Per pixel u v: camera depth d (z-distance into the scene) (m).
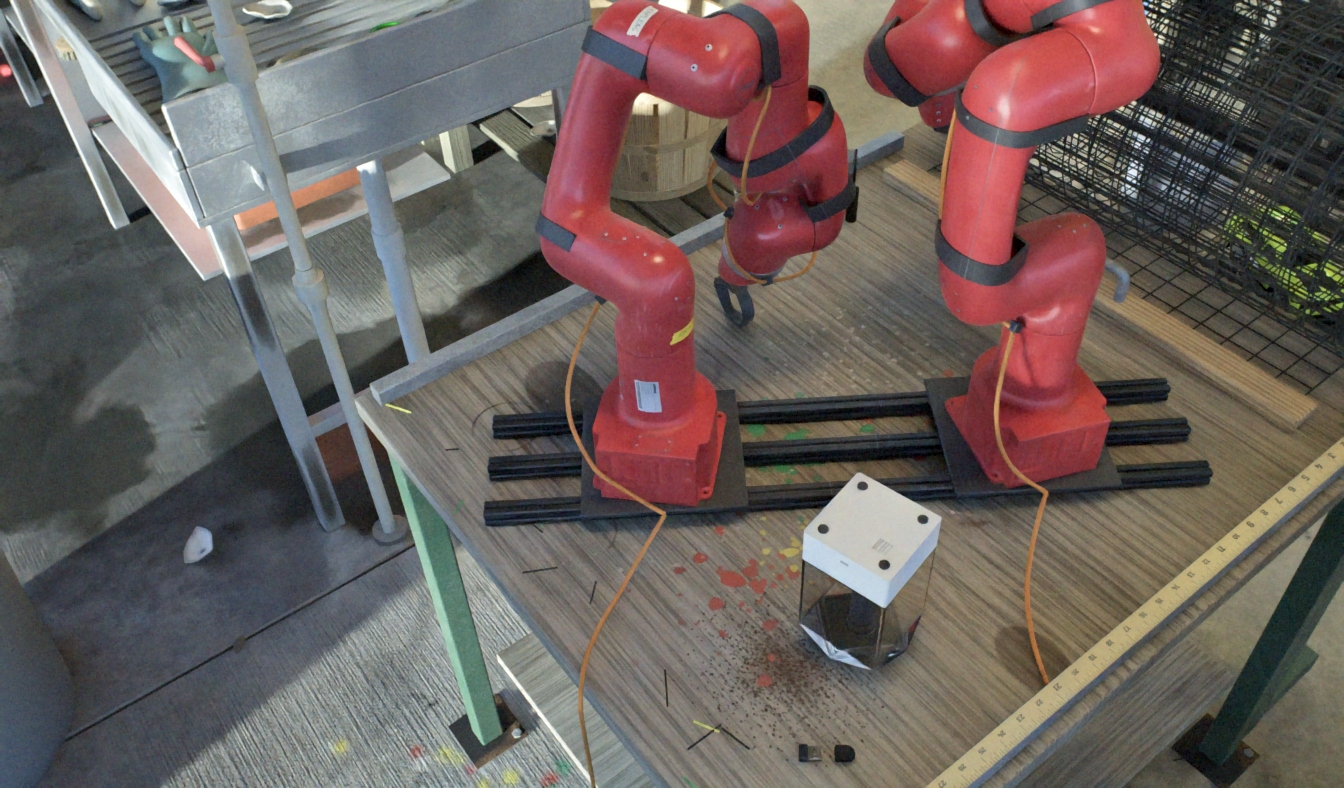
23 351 2.691
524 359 1.440
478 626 2.111
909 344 1.441
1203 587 1.146
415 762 1.921
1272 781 1.857
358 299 2.799
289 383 2.020
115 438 2.478
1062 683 1.068
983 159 0.963
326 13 2.005
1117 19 0.945
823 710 1.079
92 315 2.779
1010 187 0.967
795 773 1.035
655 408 1.184
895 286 1.523
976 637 1.132
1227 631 2.060
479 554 1.224
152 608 2.159
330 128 1.768
